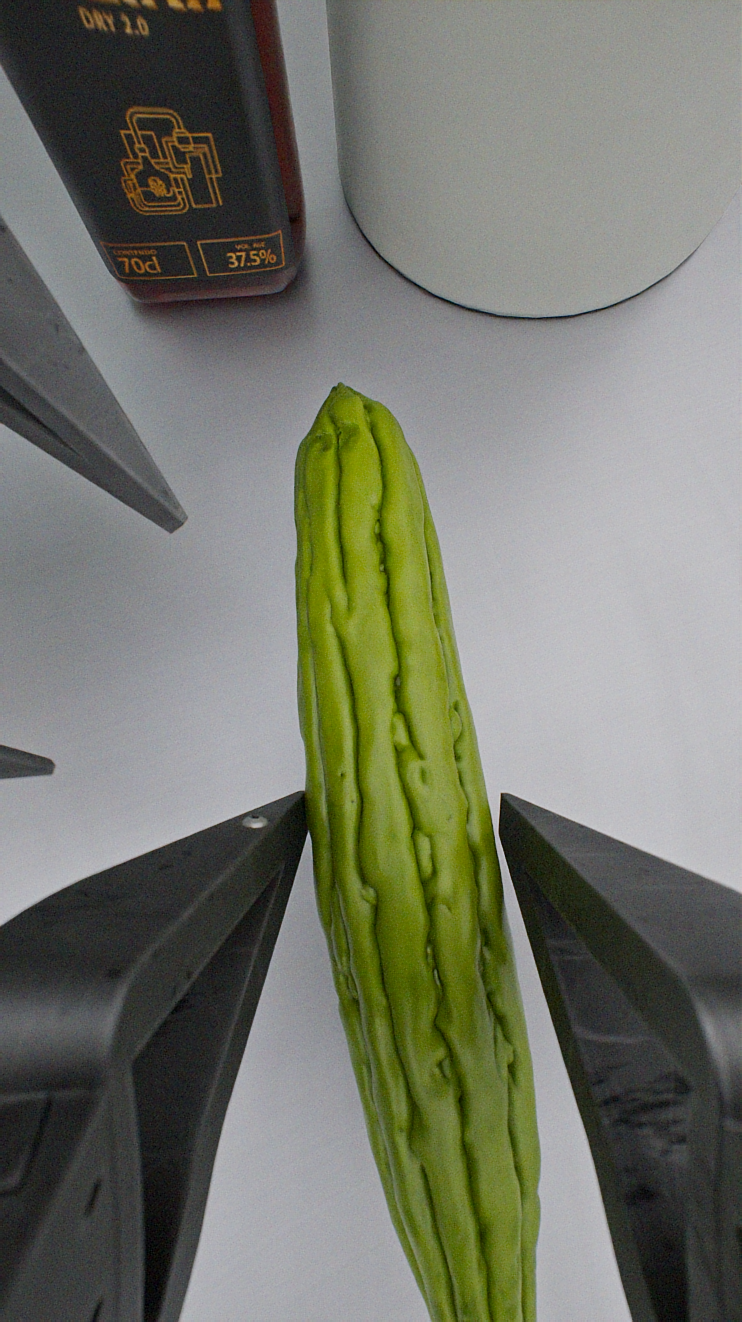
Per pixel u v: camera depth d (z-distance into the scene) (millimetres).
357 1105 143
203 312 194
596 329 190
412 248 183
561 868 102
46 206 203
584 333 190
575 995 104
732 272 193
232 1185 141
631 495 177
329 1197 140
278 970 150
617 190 155
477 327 191
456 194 161
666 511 176
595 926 89
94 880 90
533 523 176
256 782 160
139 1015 70
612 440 181
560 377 186
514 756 161
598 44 132
